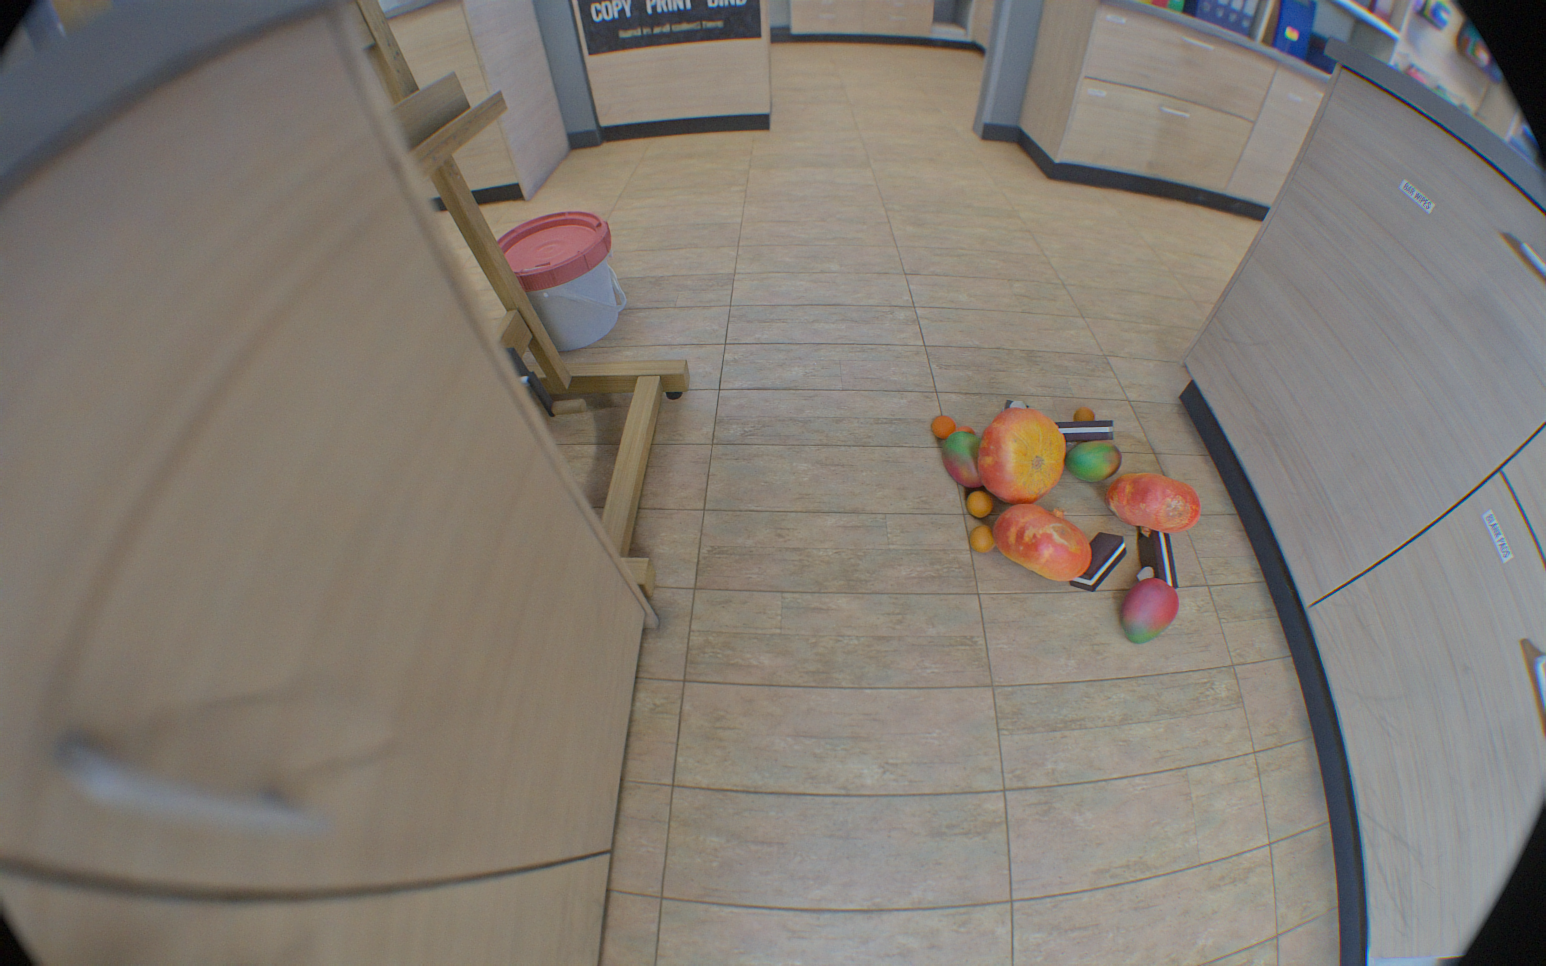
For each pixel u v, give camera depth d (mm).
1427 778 324
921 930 569
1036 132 1849
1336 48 388
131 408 112
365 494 236
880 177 1844
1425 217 348
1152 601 729
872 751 725
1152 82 1372
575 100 2084
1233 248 1556
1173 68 1302
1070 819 629
